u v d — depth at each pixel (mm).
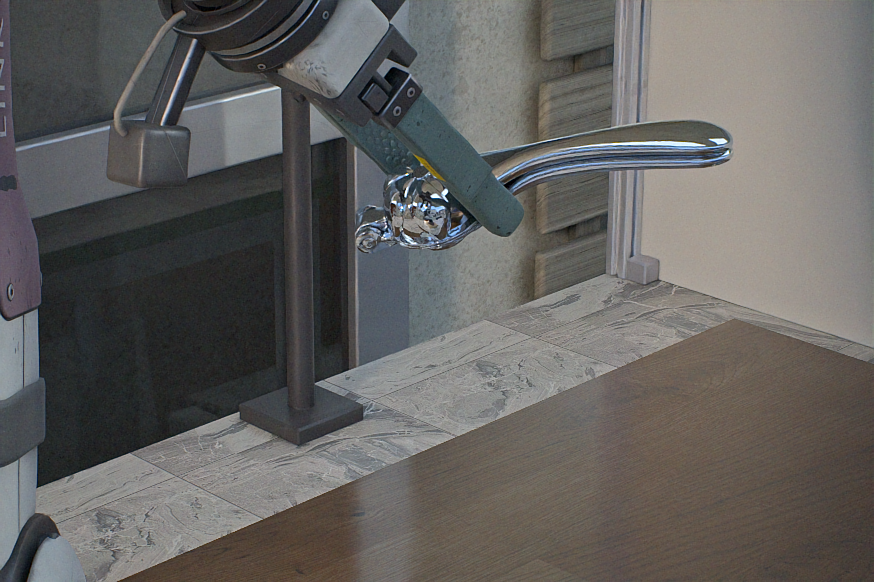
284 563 1213
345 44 810
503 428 1389
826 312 1549
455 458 1346
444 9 1757
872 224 1500
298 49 811
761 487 1309
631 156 915
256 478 1322
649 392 1446
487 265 1882
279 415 1382
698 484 1313
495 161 919
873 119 1477
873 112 1475
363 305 1717
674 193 1624
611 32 1878
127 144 799
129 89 793
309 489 1307
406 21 1667
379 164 944
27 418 498
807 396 1441
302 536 1244
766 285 1583
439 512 1275
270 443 1370
